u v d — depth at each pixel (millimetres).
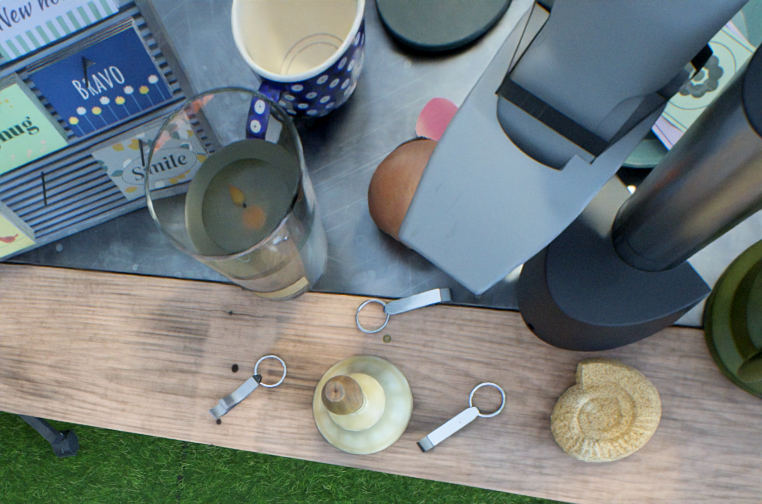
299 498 1497
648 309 418
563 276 428
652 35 262
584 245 424
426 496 1420
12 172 517
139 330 591
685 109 444
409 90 510
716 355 464
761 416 469
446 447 529
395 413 519
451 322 519
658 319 421
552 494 511
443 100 502
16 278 619
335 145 529
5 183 527
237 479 1532
